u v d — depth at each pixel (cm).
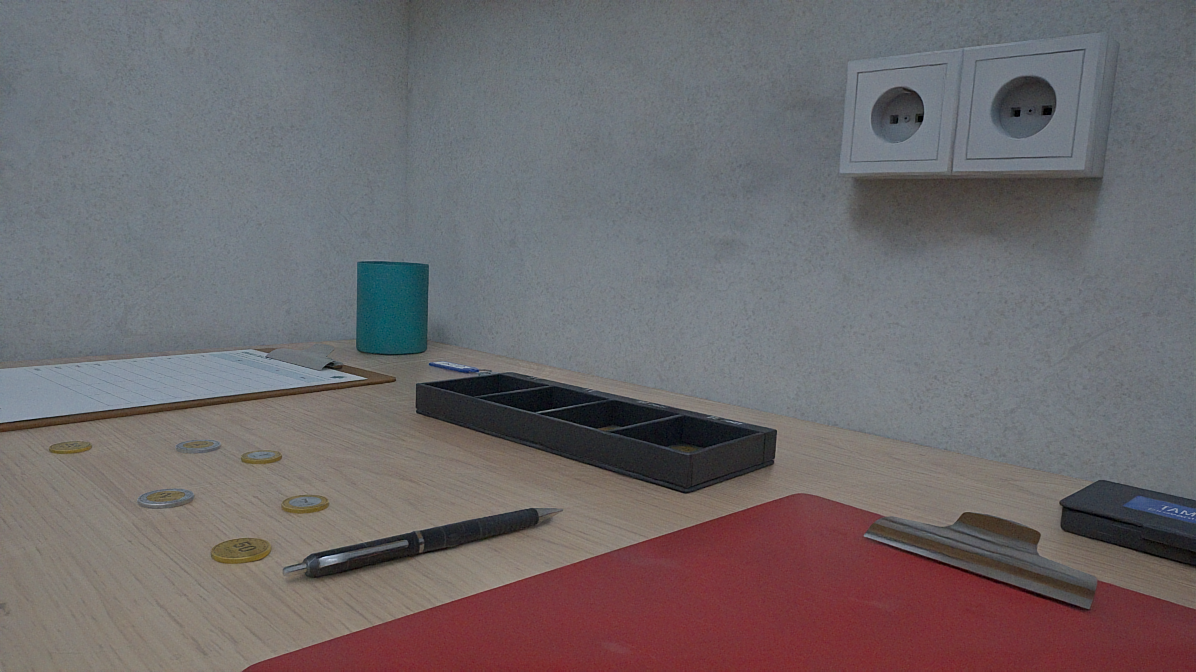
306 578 34.1
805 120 68.3
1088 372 55.1
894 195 63.5
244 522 39.9
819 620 31.9
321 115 99.3
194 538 37.7
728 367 75.1
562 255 89.1
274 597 32.2
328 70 99.2
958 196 60.2
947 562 37.8
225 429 57.0
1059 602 34.6
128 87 84.2
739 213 73.3
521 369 87.4
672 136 77.9
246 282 95.3
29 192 79.2
